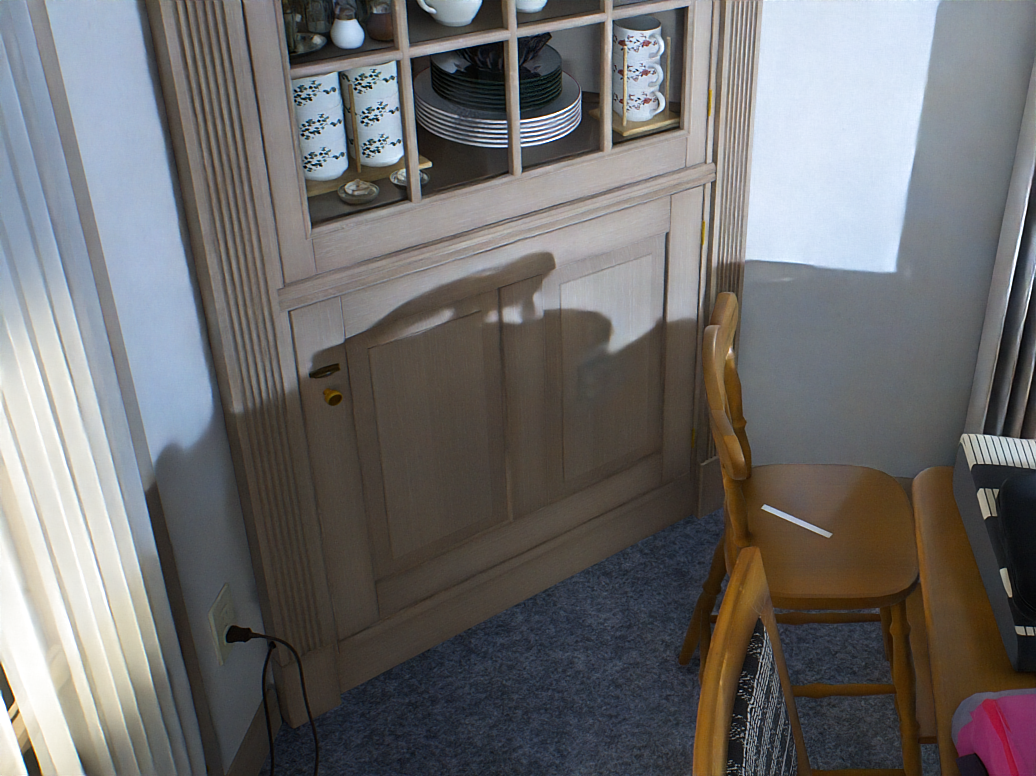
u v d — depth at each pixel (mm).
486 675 2465
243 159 1775
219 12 1664
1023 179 2453
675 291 2533
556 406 2449
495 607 2576
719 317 2050
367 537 2249
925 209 2623
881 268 2691
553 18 2060
